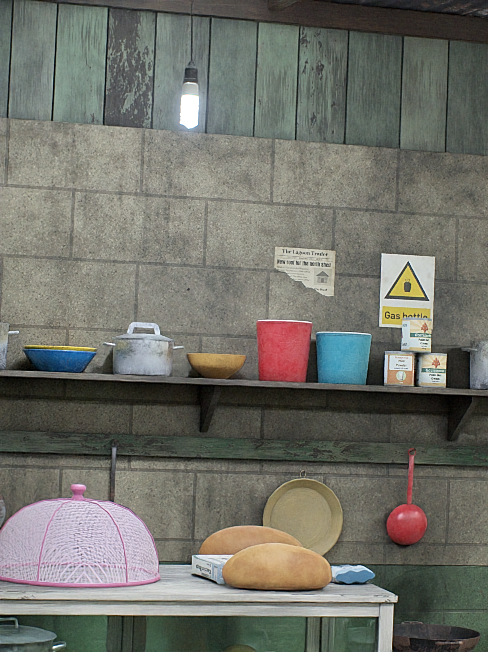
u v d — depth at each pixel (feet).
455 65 17.498
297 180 16.849
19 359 16.088
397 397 17.020
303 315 16.809
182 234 16.534
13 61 16.354
